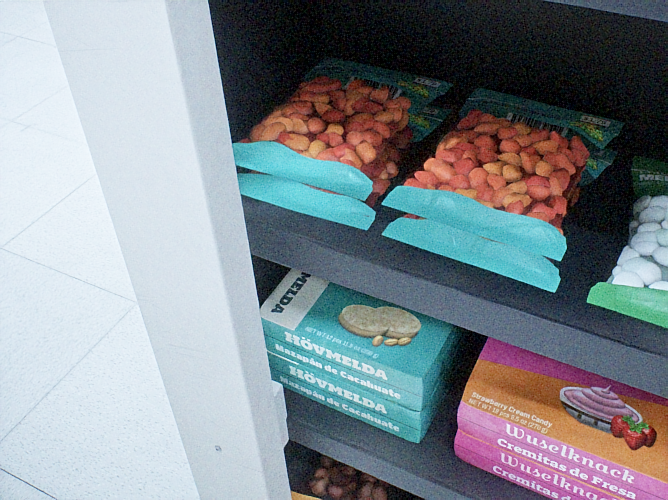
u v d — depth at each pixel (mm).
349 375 625
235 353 523
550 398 583
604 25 542
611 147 590
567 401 581
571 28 554
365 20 632
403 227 497
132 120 421
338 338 617
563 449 556
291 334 630
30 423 998
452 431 652
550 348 455
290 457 865
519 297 463
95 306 1165
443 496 615
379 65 653
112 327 1131
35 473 940
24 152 1499
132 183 457
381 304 647
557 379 597
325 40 663
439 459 630
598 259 489
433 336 618
